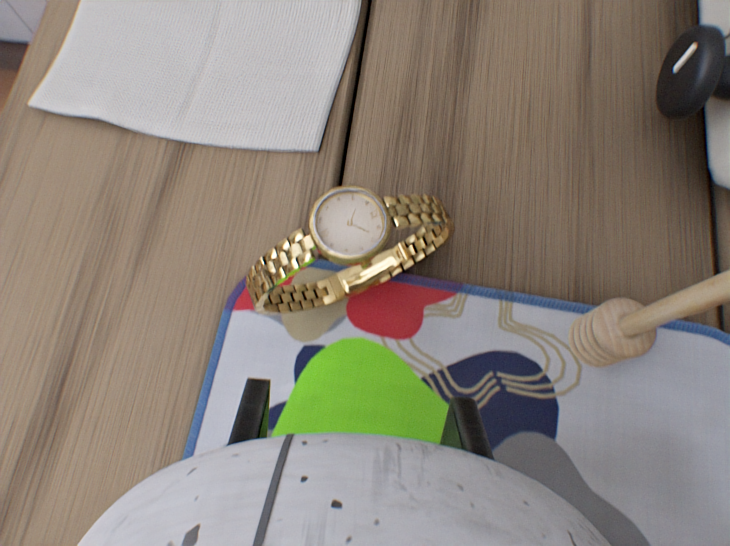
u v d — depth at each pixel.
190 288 0.208
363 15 0.251
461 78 0.237
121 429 0.192
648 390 0.193
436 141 0.228
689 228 0.214
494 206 0.218
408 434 0.189
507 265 0.210
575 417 0.190
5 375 0.198
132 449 0.190
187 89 0.235
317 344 0.199
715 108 0.201
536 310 0.202
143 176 0.224
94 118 0.233
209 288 0.208
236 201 0.220
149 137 0.229
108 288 0.208
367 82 0.237
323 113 0.231
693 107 0.186
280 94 0.234
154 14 0.249
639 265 0.209
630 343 0.172
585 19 0.247
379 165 0.224
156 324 0.204
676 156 0.224
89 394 0.196
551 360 0.196
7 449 0.190
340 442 0.063
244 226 0.216
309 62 0.239
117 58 0.240
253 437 0.081
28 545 0.181
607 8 0.248
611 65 0.239
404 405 0.192
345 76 0.238
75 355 0.200
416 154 0.226
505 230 0.214
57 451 0.190
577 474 0.184
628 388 0.193
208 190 0.221
